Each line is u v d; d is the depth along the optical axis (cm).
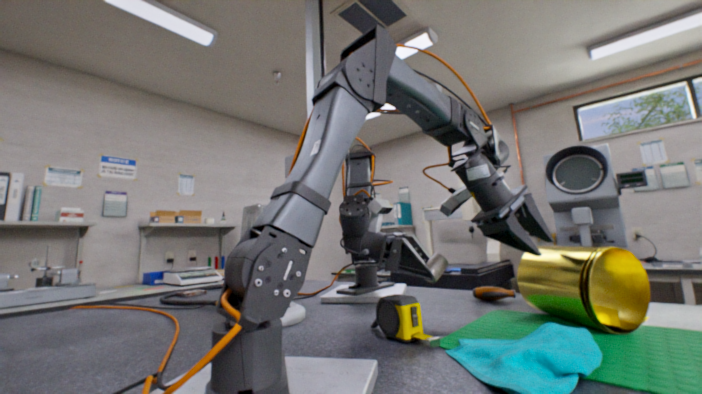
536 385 29.3
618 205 243.9
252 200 342.5
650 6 199.9
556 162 267.0
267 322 29.0
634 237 265.9
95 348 51.4
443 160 388.5
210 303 81.4
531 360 33.8
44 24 191.9
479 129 56.1
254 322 25.2
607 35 227.7
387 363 39.7
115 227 246.0
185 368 41.1
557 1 191.9
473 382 33.5
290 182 32.9
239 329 25.1
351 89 38.7
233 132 337.2
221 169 320.5
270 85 277.4
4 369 43.7
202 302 83.5
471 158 57.0
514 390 28.9
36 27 194.2
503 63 258.7
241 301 30.9
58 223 198.0
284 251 29.2
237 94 291.2
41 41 207.1
